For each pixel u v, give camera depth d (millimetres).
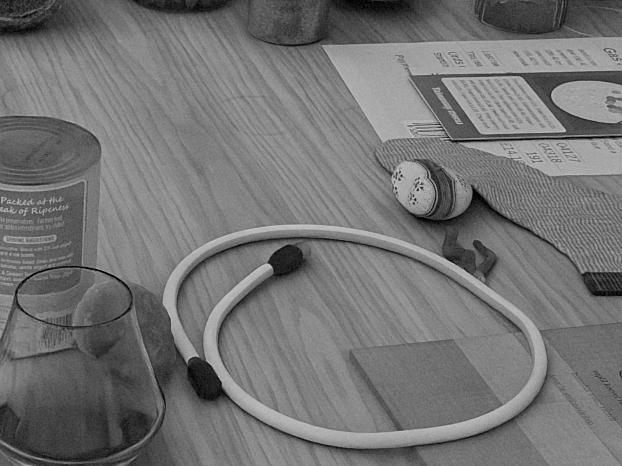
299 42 1253
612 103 1168
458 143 1119
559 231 1012
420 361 891
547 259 992
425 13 1313
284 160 1096
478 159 1086
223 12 1309
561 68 1221
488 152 1100
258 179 1073
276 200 1049
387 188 1065
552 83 1195
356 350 899
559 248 998
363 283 966
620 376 881
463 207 1015
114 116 1149
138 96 1177
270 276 971
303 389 875
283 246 977
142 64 1223
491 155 1095
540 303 950
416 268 981
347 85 1195
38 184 846
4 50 1242
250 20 1268
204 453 827
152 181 1069
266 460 823
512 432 838
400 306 945
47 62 1224
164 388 874
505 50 1251
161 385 876
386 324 929
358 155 1104
